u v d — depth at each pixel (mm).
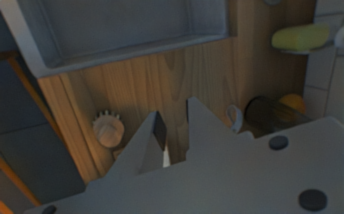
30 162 1403
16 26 433
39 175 1457
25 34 442
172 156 611
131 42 688
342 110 533
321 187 58
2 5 416
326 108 572
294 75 597
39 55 462
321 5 514
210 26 598
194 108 150
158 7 665
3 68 1153
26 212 105
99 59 496
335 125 72
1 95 1203
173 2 670
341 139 67
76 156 539
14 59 1050
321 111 589
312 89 596
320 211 53
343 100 524
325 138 69
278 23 523
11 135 1304
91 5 622
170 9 676
